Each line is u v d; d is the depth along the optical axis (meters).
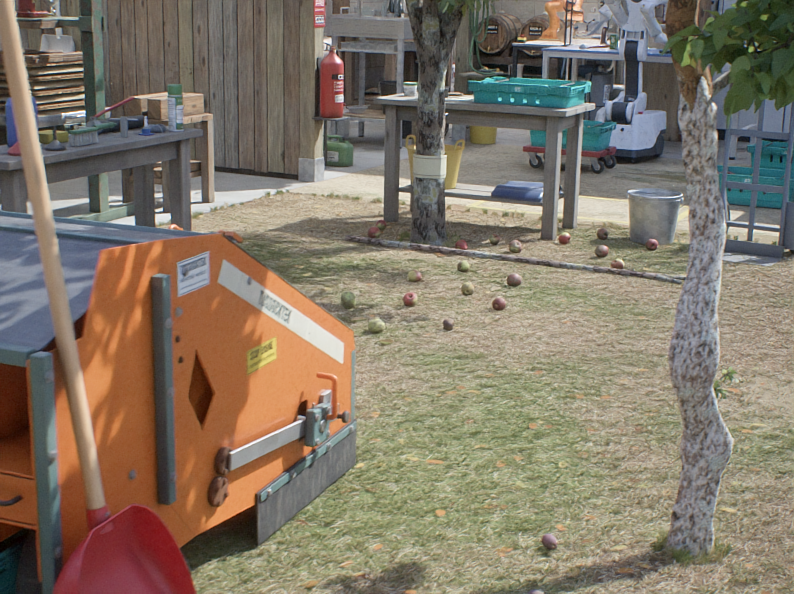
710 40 2.629
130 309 2.483
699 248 2.994
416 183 6.676
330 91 8.439
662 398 4.314
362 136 11.123
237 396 2.942
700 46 2.617
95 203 7.091
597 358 4.744
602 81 10.766
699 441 3.084
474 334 5.029
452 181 7.273
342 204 7.875
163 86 9.053
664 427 4.025
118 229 2.863
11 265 2.544
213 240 2.755
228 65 8.769
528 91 6.803
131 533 2.466
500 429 3.983
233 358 2.902
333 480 3.514
